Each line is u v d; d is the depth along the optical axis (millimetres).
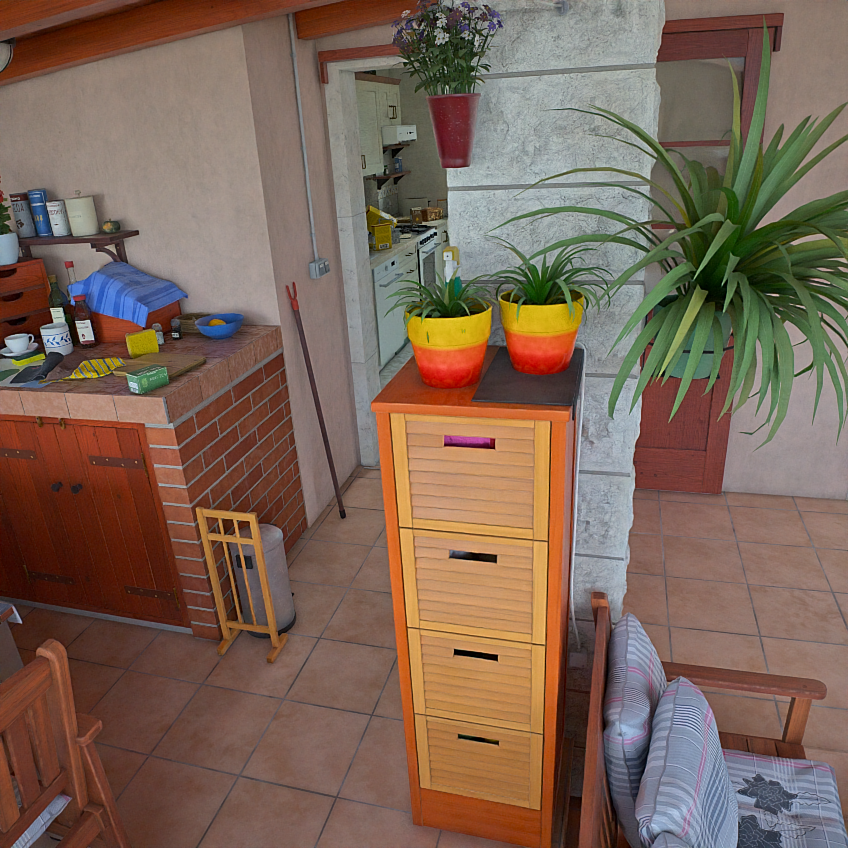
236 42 2555
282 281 2970
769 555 2942
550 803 1719
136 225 2973
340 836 1873
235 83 2618
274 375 2966
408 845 1838
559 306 1389
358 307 3598
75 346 2868
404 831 1877
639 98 1418
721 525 3182
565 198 1537
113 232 2931
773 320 1322
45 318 3043
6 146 2991
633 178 1486
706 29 2671
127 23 2504
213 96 2660
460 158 1463
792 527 3126
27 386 2412
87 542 2651
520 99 1481
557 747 1860
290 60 2917
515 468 1385
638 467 3484
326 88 3205
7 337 2808
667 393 3309
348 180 3351
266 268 2889
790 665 2348
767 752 1840
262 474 2902
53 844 1881
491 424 1354
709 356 1621
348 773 2064
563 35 1404
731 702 2219
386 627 2674
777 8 2628
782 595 2693
